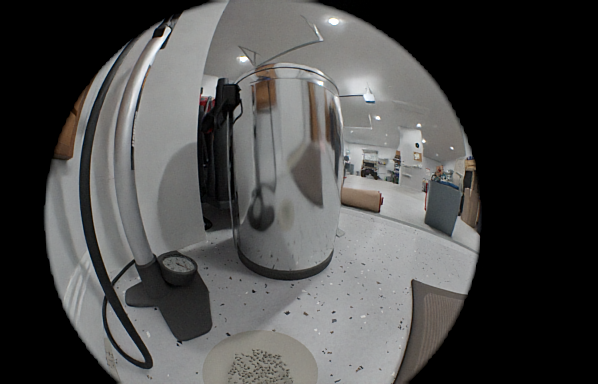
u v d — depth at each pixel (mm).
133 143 123
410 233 366
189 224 366
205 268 288
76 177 82
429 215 391
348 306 175
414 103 1114
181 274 195
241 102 189
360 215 581
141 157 228
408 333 68
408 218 528
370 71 1126
